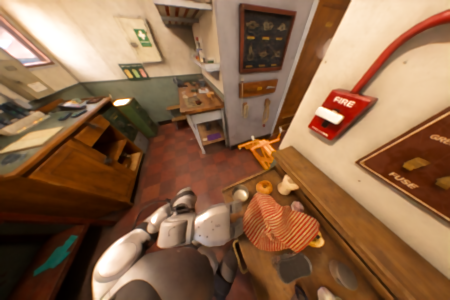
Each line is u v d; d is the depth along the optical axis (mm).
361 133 256
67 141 862
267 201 477
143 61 1618
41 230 859
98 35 1379
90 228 1102
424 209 208
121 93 1857
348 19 218
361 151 266
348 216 281
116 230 1091
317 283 344
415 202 215
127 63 1648
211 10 784
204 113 1368
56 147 793
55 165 747
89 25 1307
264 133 2060
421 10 154
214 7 743
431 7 148
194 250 378
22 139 779
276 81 1288
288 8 871
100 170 1028
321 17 1061
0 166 619
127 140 1550
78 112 1074
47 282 697
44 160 716
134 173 1443
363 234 254
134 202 1287
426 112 175
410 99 184
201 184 1459
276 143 2086
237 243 1008
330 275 356
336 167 334
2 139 794
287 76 1345
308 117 366
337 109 258
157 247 1001
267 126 1936
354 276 332
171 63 1861
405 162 197
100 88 1711
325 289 300
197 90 1758
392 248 237
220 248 999
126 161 1524
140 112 1927
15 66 972
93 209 1038
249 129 1772
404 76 182
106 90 1755
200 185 1449
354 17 211
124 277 192
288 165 400
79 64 1471
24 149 716
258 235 386
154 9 1420
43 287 683
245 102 1345
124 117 1638
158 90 2050
